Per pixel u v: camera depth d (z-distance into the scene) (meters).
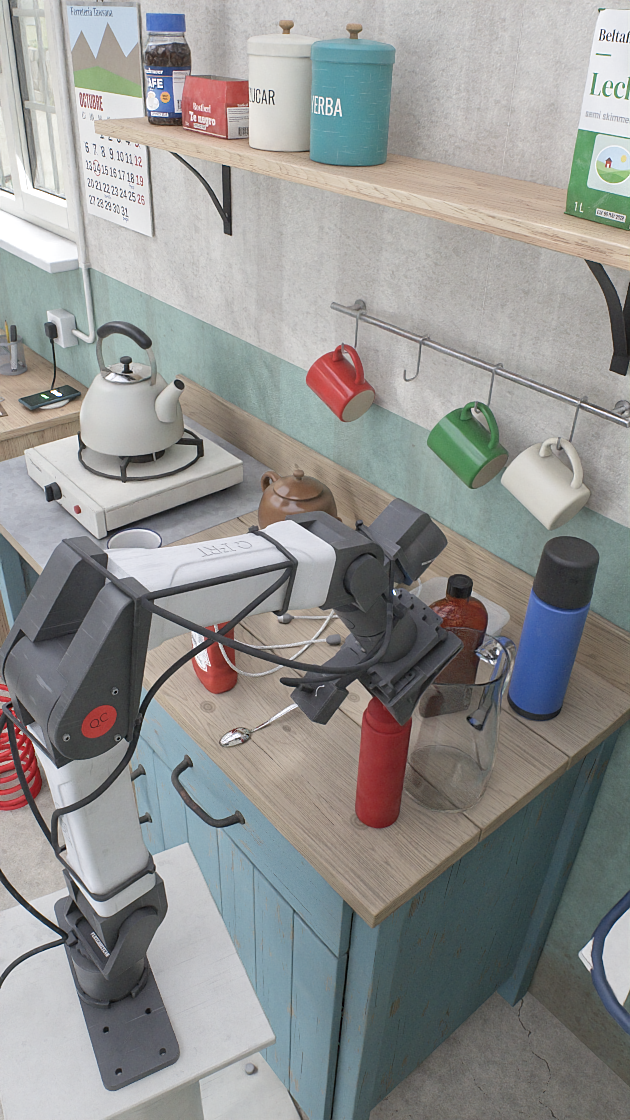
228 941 0.810
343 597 0.689
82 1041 0.723
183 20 1.304
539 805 1.204
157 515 1.539
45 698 0.530
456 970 1.321
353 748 1.078
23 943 0.798
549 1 0.930
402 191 0.943
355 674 0.804
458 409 1.181
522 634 1.091
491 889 1.240
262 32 1.307
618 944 0.858
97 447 1.522
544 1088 1.513
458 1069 1.538
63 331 2.228
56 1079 0.695
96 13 1.633
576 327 1.058
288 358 1.557
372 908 0.886
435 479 1.362
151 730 1.277
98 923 0.668
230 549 0.616
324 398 1.352
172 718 1.185
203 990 0.767
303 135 1.152
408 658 0.805
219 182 1.532
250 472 1.689
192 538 1.480
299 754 1.067
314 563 0.646
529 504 1.093
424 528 0.754
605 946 0.856
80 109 1.813
